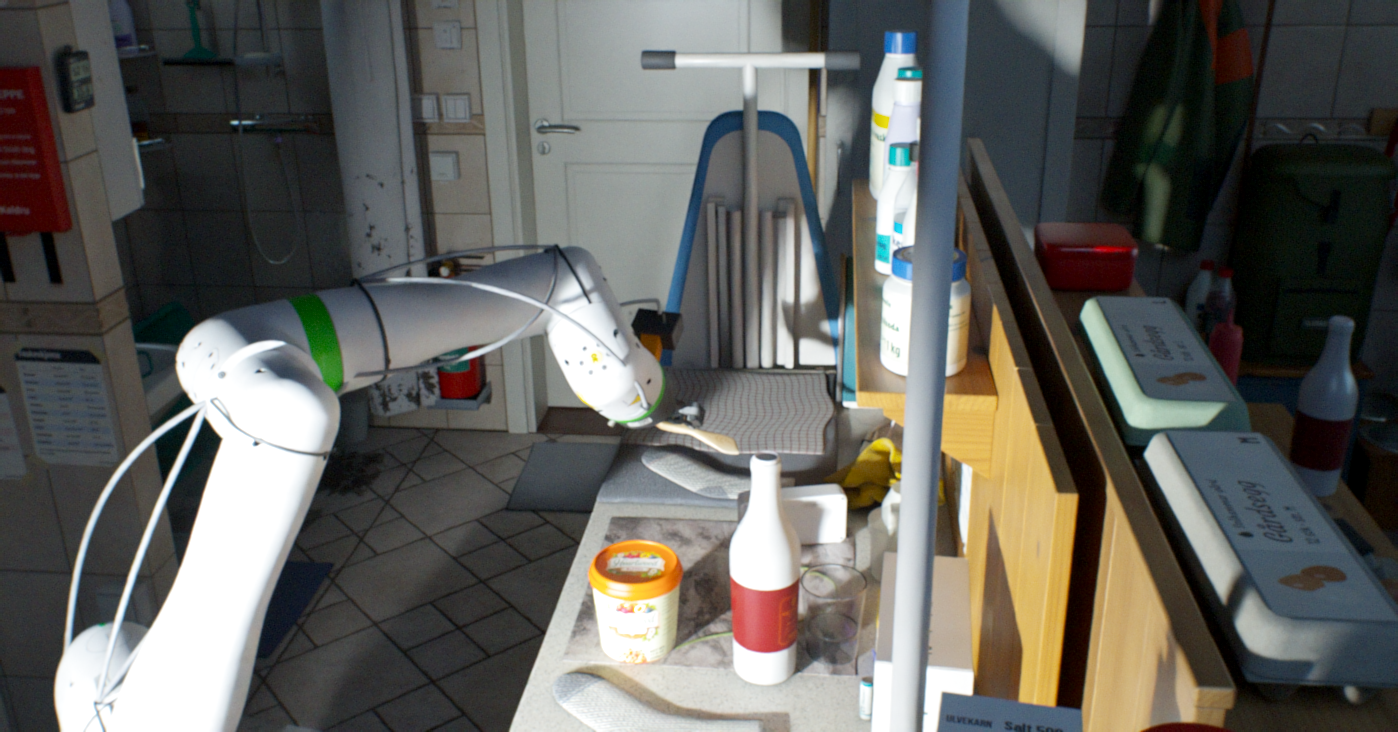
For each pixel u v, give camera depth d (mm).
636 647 1512
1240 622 799
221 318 1401
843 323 2153
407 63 3818
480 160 3907
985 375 1391
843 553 1753
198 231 4104
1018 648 1159
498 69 3783
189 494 3851
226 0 3808
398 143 3688
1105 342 1218
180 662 1262
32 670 2606
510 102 3828
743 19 3843
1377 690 786
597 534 1815
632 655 1518
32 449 2400
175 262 4156
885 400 1354
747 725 1399
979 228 1677
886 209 1689
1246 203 3463
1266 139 3622
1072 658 1135
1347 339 1888
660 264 4167
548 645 1563
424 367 1447
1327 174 3274
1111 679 979
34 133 2115
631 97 3969
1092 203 3745
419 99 3822
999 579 1297
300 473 1266
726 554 1755
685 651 1545
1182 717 784
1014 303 1554
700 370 2357
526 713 1440
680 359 2433
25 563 2504
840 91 3161
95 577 2497
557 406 4426
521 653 3072
